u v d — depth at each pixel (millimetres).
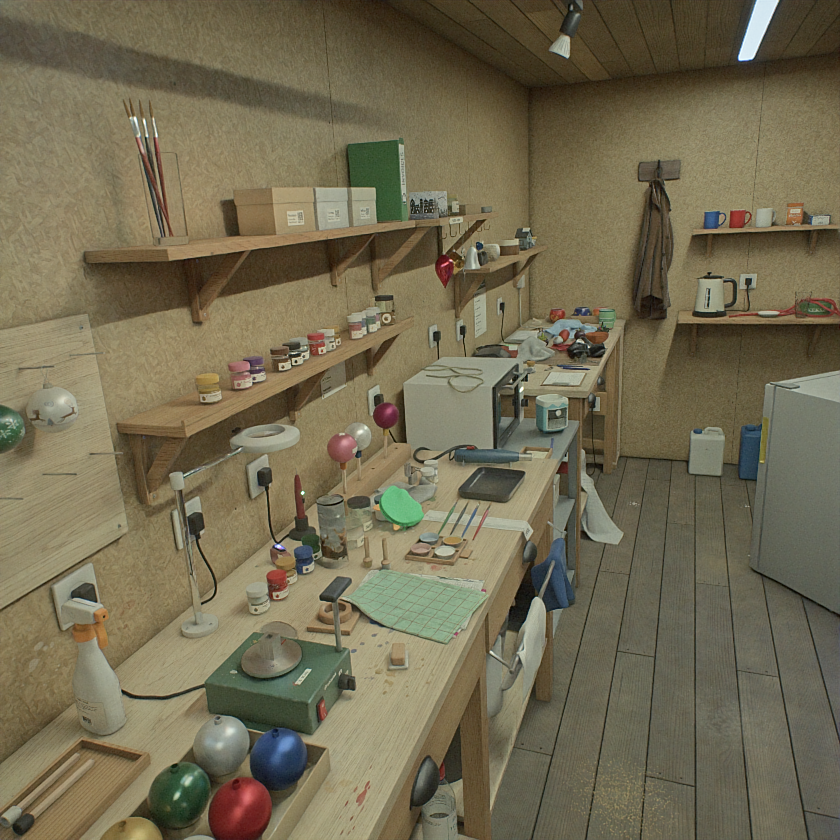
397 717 1164
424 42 2630
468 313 3345
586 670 2621
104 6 1230
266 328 1747
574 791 2097
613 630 2850
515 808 2050
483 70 3353
